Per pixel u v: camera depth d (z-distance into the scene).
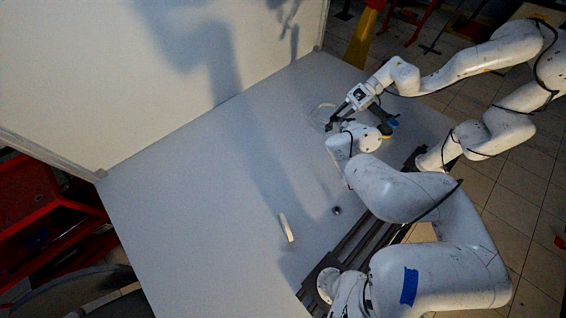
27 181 1.082
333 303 0.478
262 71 1.352
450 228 0.280
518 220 1.741
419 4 4.034
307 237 0.847
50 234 1.255
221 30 0.968
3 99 0.622
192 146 1.103
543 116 2.391
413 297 0.221
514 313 1.399
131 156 1.071
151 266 0.793
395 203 0.273
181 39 0.870
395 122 1.053
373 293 0.251
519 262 1.568
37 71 0.634
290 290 0.748
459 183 0.278
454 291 0.221
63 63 0.664
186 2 0.794
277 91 1.340
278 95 1.319
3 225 0.957
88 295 0.968
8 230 0.917
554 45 0.496
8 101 0.632
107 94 0.810
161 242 0.840
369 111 1.236
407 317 0.221
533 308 1.413
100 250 1.512
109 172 1.020
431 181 0.279
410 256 0.244
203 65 1.022
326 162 1.043
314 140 1.120
